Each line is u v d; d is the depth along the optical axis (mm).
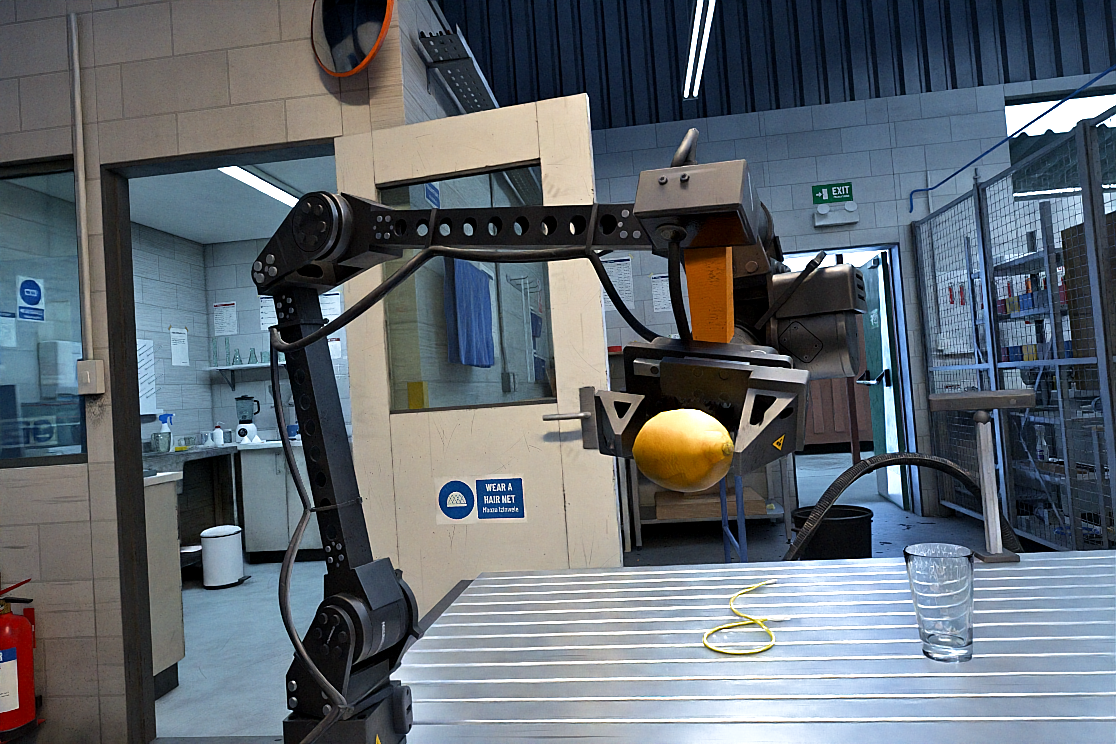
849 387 7729
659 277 5702
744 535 2407
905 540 4719
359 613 685
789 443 417
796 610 1122
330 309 6022
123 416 2551
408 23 2549
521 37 5996
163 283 5611
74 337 2614
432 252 646
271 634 3694
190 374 5861
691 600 1212
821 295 473
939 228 5462
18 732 2384
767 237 543
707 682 879
